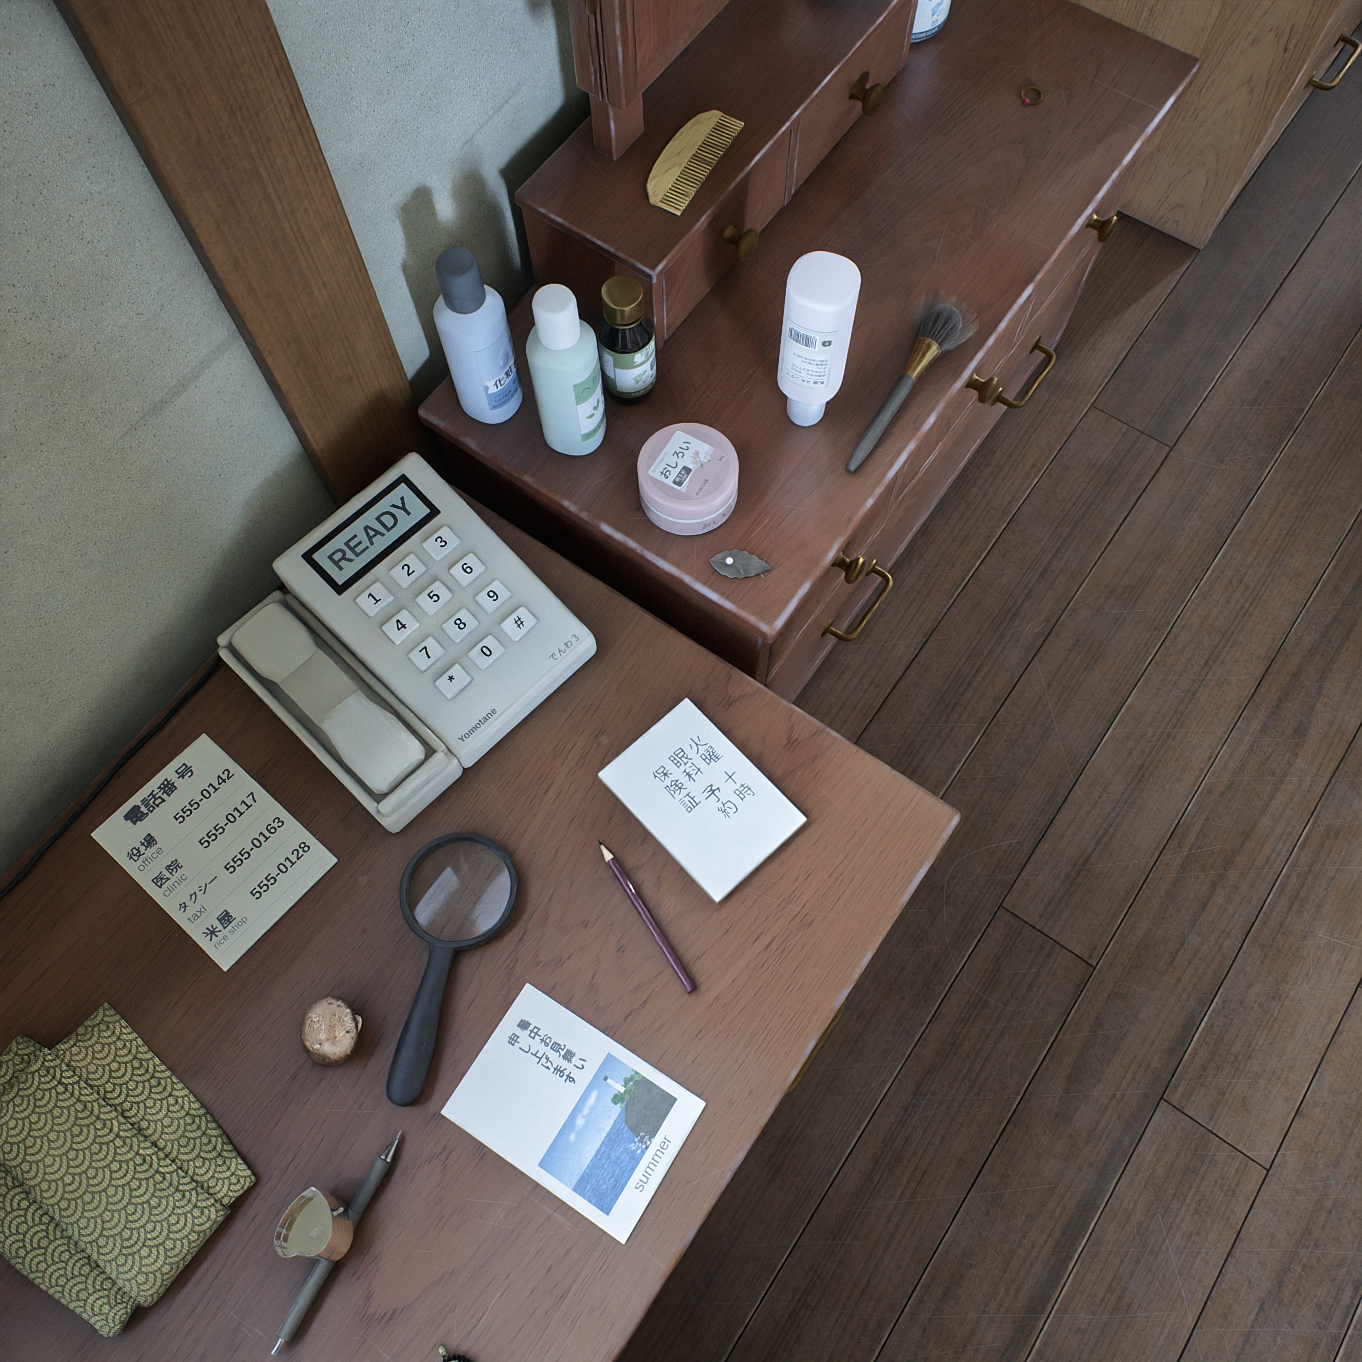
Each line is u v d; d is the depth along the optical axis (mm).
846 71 1088
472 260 900
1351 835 1345
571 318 892
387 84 857
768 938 907
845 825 940
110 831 942
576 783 955
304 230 842
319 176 826
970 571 1477
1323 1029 1266
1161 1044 1261
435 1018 873
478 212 1030
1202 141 1536
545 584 1025
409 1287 819
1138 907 1316
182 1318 814
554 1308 814
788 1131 1230
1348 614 1449
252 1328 811
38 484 789
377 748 898
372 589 945
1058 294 1363
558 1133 854
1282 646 1434
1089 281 1646
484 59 930
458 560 966
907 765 1380
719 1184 842
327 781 958
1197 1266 1182
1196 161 1562
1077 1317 1165
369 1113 862
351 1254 827
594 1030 881
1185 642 1437
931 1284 1177
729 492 972
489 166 1008
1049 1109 1237
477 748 942
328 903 920
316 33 779
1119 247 1667
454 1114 860
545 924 912
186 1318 814
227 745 971
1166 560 1480
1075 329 1615
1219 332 1611
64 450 792
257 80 739
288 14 753
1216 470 1528
